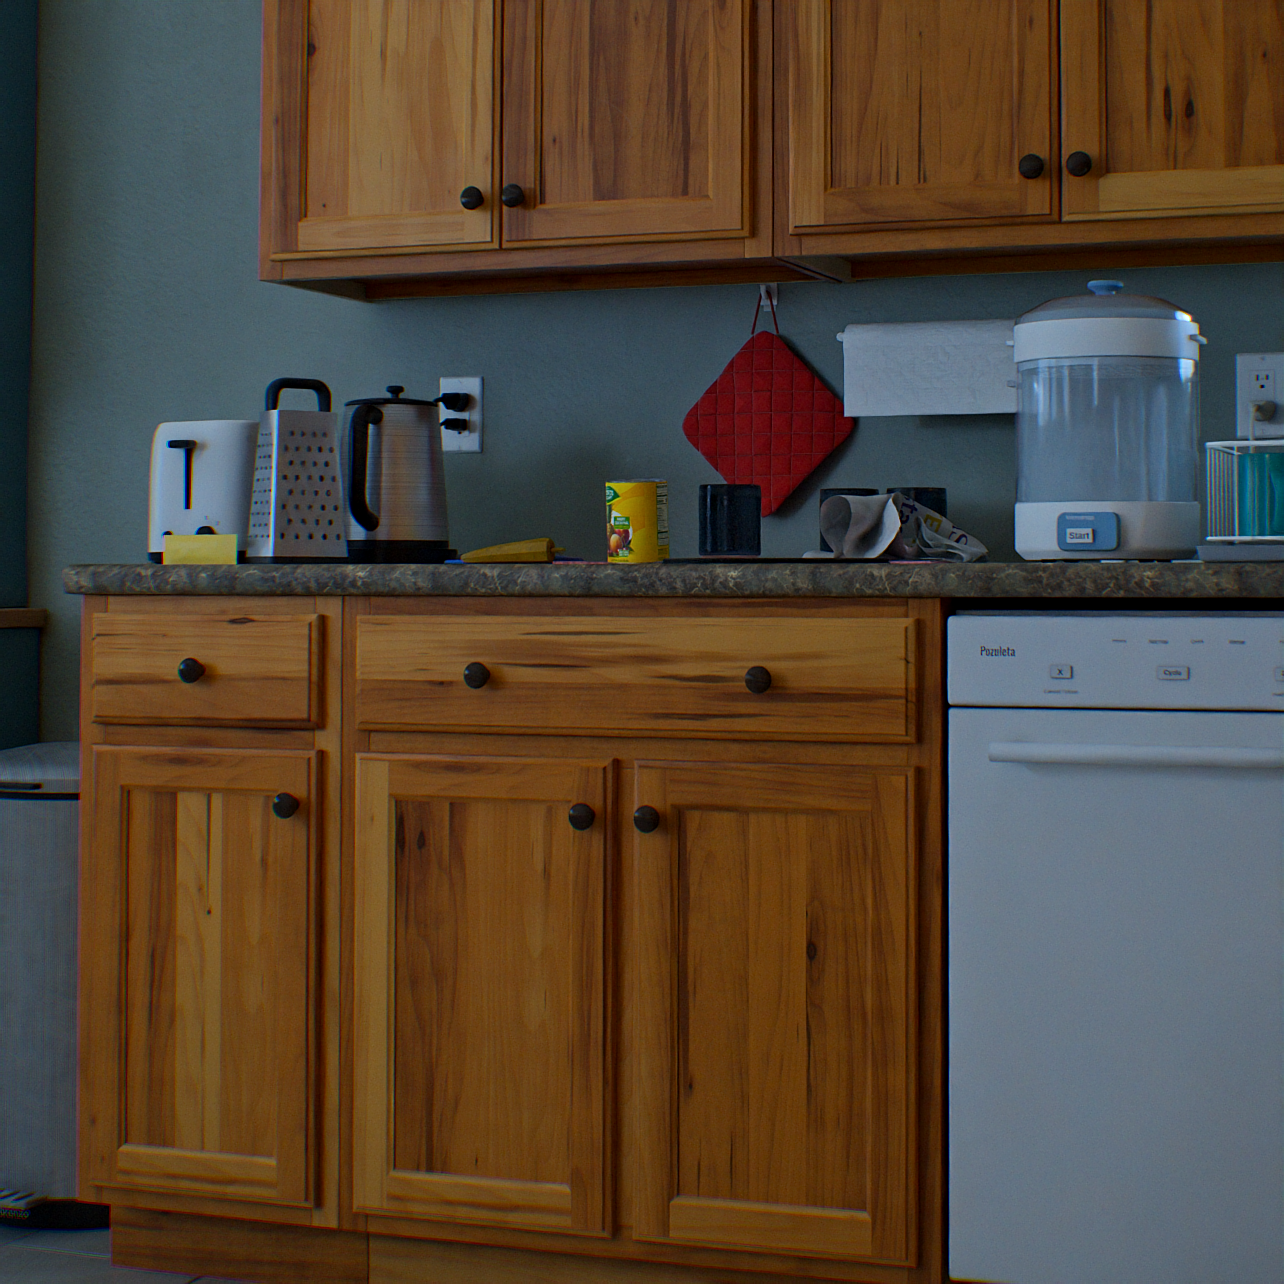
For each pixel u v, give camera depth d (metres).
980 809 2.810
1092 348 2.856
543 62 3.367
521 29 3.372
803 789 2.862
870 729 2.839
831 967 2.847
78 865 3.451
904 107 3.192
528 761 2.984
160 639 3.159
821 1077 2.844
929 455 3.487
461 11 3.413
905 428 3.501
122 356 3.939
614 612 2.974
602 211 3.318
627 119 3.321
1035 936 2.781
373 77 3.453
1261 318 3.343
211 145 3.905
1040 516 2.884
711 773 2.900
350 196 3.455
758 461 3.538
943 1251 2.811
